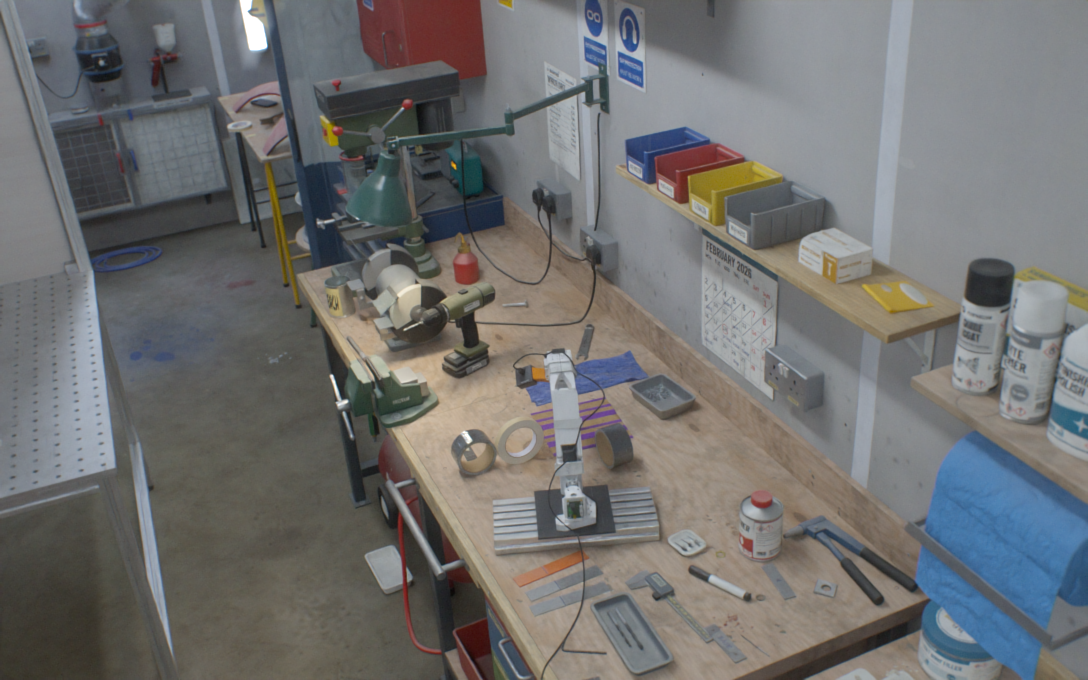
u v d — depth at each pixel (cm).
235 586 357.2
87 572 368.6
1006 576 157.7
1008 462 160.1
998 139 164.1
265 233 618.9
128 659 331.4
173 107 582.0
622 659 194.5
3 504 254.8
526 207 358.0
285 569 362.9
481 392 280.9
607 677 193.6
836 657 213.3
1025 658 157.4
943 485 167.0
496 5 336.7
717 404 265.3
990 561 160.1
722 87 230.7
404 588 328.7
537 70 320.1
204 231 627.9
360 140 319.3
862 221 199.0
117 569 368.9
